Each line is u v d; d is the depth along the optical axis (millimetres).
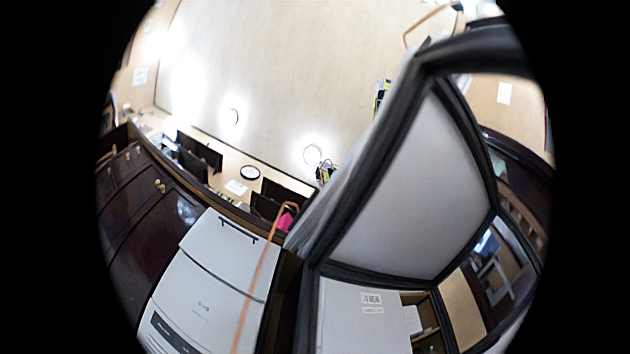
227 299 299
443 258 462
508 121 355
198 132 1760
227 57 1363
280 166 2132
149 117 1059
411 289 483
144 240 177
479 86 669
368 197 271
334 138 1934
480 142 204
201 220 423
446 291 678
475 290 421
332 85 1629
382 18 1132
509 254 889
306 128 1884
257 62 1463
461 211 343
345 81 1599
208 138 1803
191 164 1077
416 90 189
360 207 282
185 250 297
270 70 1530
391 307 500
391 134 218
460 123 213
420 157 275
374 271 456
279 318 678
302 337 203
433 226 367
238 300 319
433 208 335
